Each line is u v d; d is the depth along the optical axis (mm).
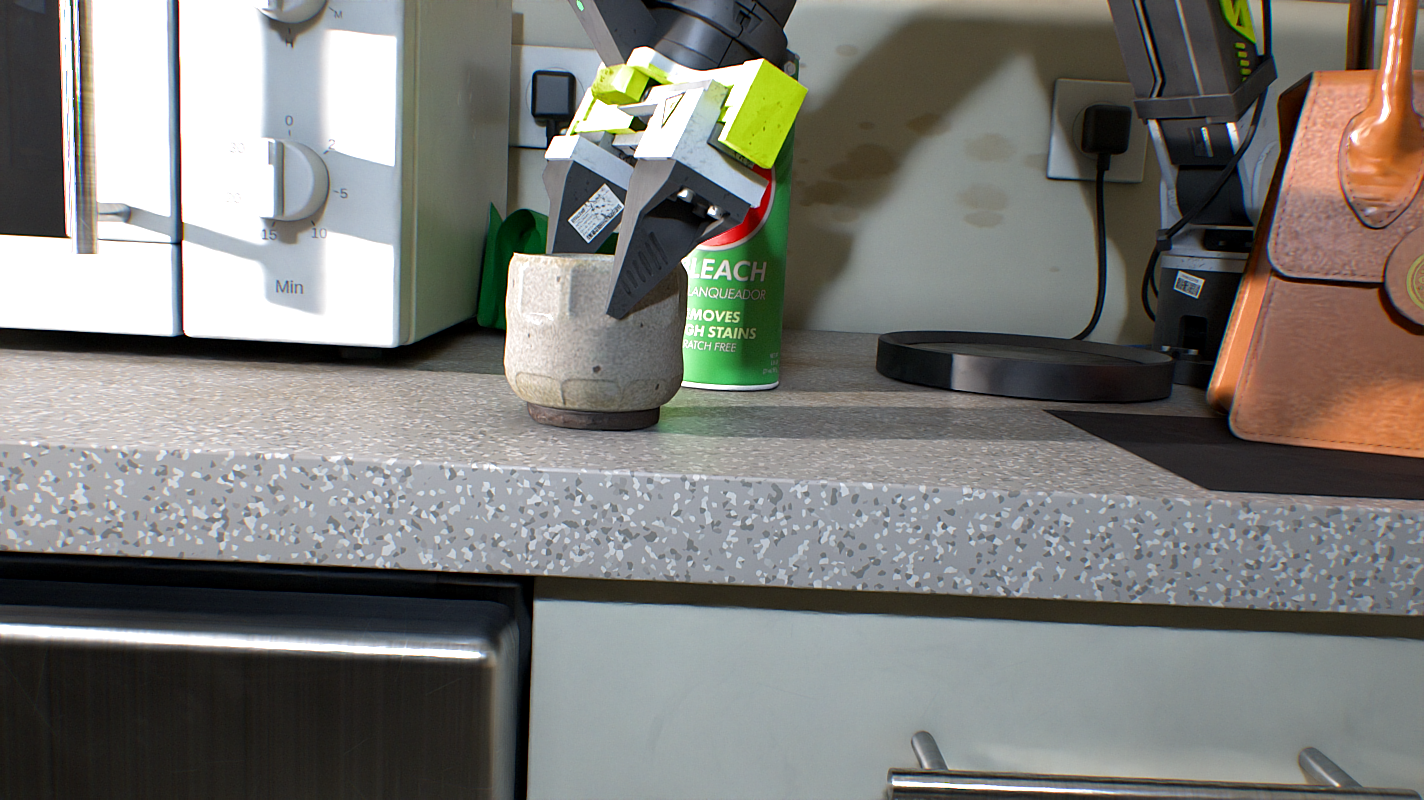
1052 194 1010
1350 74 519
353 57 577
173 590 446
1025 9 986
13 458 399
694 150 422
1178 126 751
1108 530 413
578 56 974
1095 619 461
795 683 462
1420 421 522
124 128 580
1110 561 415
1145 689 466
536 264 466
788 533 411
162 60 575
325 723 417
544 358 467
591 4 463
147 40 573
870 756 467
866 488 409
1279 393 538
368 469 403
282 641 414
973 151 1003
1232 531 415
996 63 992
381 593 476
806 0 981
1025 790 425
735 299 606
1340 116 519
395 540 407
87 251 547
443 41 668
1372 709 470
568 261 459
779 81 413
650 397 478
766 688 462
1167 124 756
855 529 411
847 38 985
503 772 433
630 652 458
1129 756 470
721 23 465
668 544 410
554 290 462
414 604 445
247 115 580
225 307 595
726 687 461
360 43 576
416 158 619
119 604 427
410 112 602
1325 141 522
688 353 615
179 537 405
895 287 1020
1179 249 796
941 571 414
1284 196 528
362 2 573
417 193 623
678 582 454
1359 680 468
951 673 463
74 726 415
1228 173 734
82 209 543
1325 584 419
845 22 983
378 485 404
